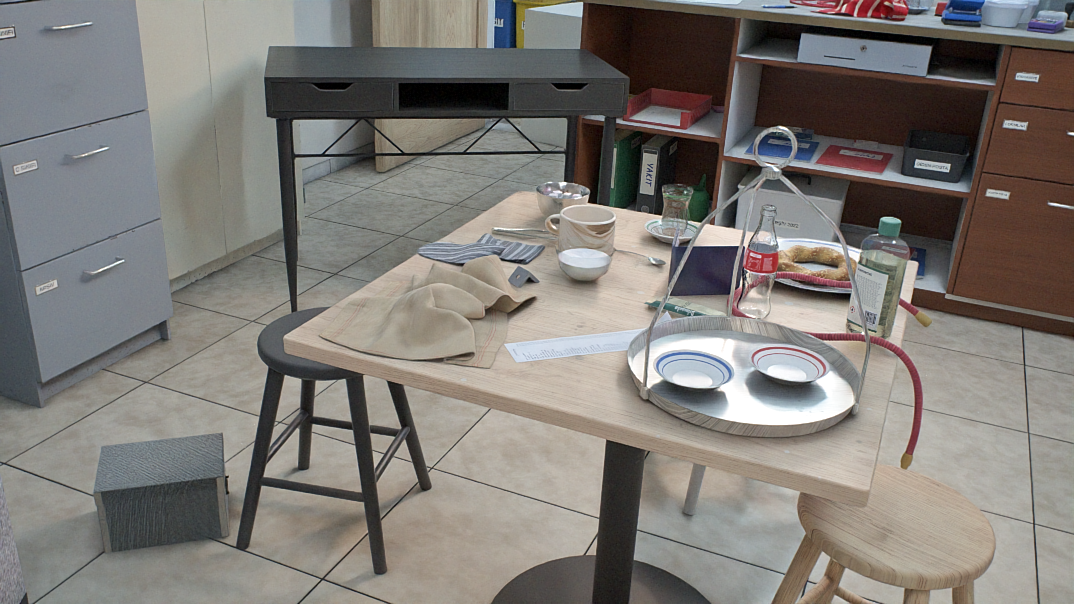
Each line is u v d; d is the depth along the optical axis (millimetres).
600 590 1763
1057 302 3148
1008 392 2834
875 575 1384
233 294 3213
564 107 2993
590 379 1281
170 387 2635
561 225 1681
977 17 3036
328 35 4286
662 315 1479
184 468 2023
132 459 2045
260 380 2693
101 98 2453
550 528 2146
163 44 2883
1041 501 2330
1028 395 2822
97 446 2358
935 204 3708
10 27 2178
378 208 4084
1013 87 2976
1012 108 2997
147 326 2768
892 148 3646
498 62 3138
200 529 2042
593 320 1451
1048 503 2323
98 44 2411
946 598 1994
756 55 3323
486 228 1801
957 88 3532
